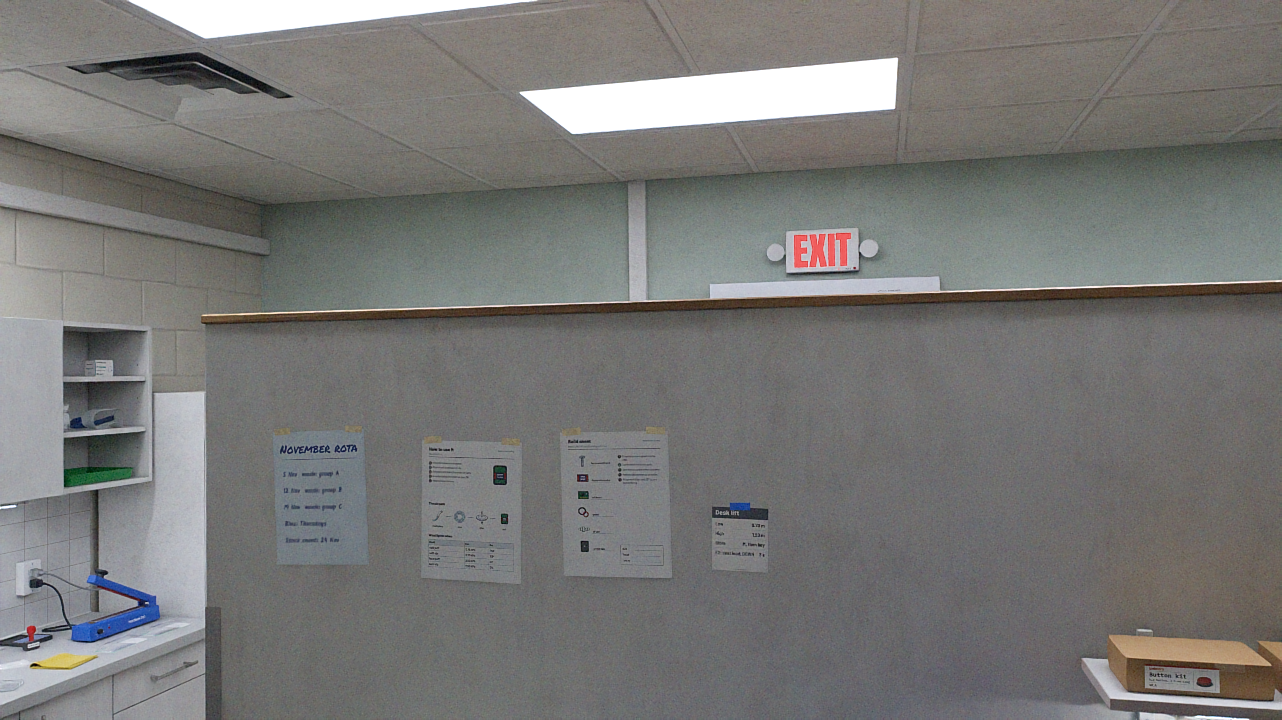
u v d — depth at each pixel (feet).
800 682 5.701
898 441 5.581
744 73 9.319
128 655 10.322
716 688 5.825
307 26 7.918
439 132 11.296
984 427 5.465
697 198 14.078
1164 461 5.232
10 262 11.273
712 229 14.017
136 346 12.089
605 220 14.423
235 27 7.934
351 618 6.444
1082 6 7.623
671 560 5.903
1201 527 5.183
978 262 13.097
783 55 8.711
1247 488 5.131
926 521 5.536
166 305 13.732
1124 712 5.264
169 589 12.065
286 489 6.579
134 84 9.353
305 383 6.555
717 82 9.596
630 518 5.972
